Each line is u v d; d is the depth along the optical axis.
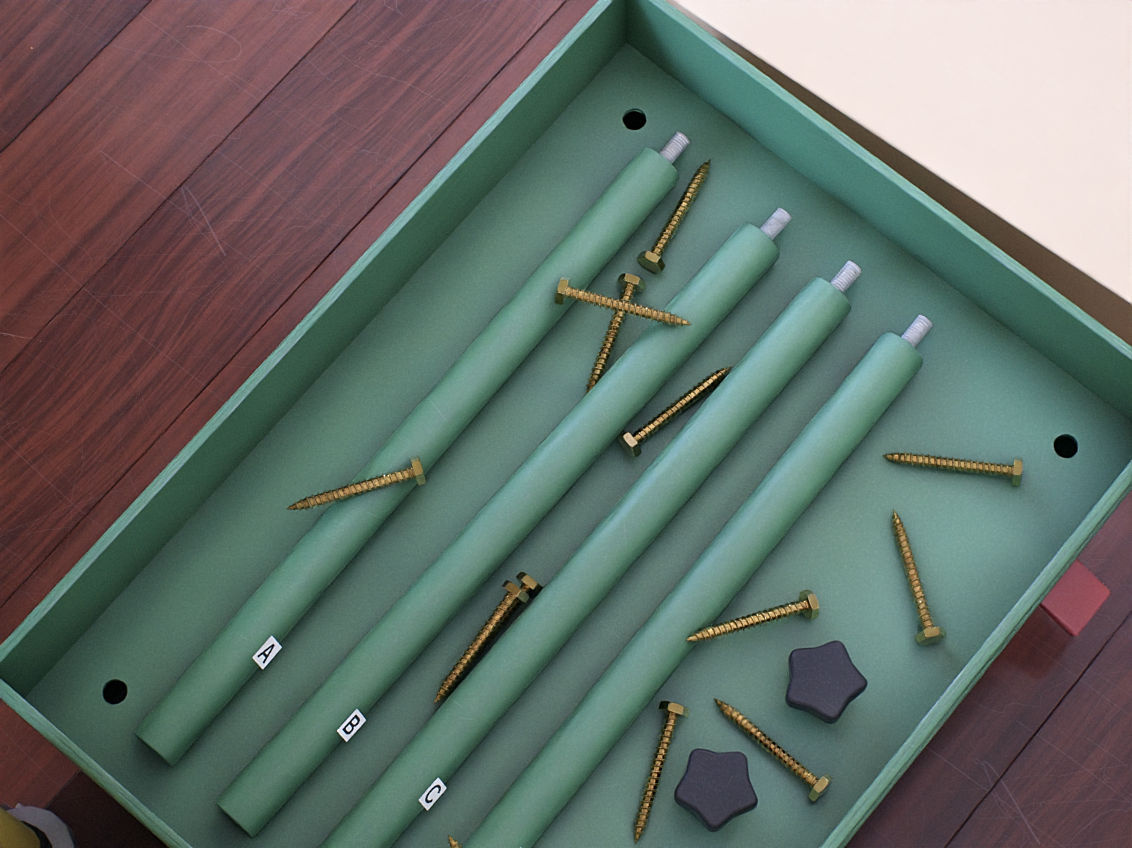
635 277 1.085
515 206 1.108
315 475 1.070
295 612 1.034
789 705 1.018
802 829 1.019
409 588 1.038
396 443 1.052
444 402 1.057
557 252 1.080
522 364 1.084
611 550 1.035
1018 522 1.058
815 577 1.052
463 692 1.019
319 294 1.245
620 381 1.059
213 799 1.027
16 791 1.169
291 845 1.020
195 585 1.055
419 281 1.097
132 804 0.972
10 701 0.986
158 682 1.043
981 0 1.201
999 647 0.988
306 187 1.264
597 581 1.033
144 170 1.268
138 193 1.264
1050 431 1.071
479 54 1.286
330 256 1.252
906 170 1.191
